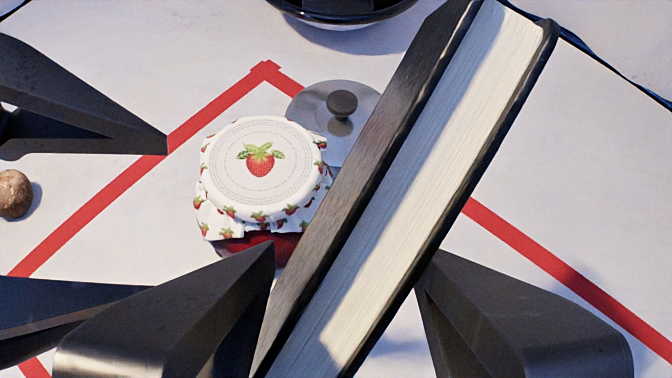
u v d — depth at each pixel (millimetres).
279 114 498
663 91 531
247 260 123
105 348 72
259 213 333
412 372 372
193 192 449
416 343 384
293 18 574
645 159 486
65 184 449
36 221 427
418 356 379
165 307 90
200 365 86
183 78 521
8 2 581
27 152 164
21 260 406
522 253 426
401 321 393
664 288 409
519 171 471
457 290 100
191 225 432
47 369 358
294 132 366
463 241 431
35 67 139
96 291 124
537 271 418
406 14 585
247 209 333
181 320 85
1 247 411
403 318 395
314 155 356
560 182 467
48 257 409
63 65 532
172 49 544
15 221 426
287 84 519
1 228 421
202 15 576
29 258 407
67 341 72
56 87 141
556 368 68
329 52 545
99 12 582
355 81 515
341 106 459
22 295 112
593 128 505
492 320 83
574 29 583
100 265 408
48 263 406
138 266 410
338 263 120
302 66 533
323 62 537
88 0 596
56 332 128
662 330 387
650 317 394
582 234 437
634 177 473
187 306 91
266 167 350
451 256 123
